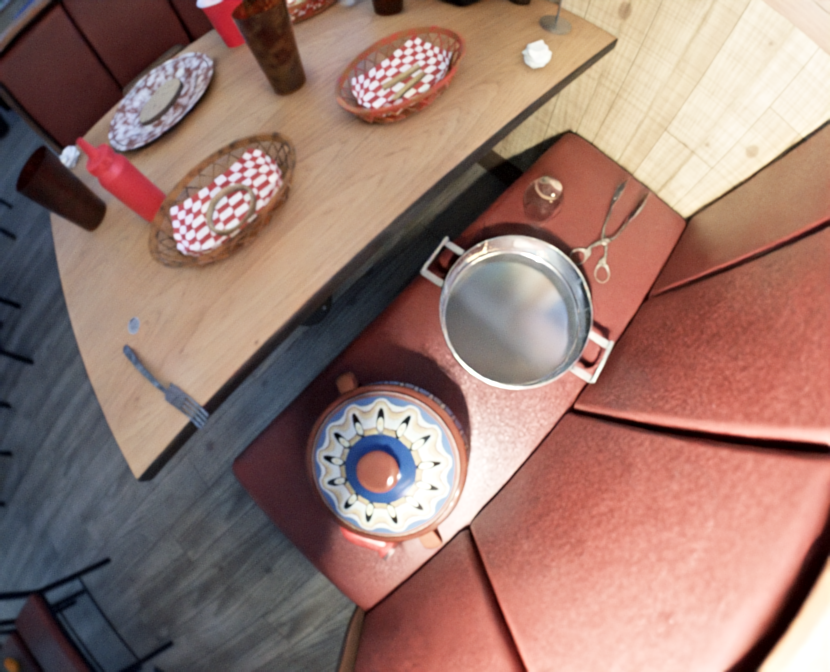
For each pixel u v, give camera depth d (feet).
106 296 1.213
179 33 2.599
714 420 0.893
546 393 2.058
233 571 2.495
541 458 1.715
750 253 1.370
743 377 0.905
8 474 2.194
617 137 2.675
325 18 1.982
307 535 1.658
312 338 3.594
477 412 2.008
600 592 0.681
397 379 2.071
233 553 2.588
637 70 2.099
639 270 2.388
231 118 1.619
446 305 2.250
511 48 1.856
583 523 1.017
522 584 0.942
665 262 2.418
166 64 1.756
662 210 2.595
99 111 2.344
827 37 0.960
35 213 4.121
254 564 2.569
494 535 1.384
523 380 2.079
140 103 1.682
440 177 1.480
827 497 0.380
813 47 1.078
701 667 0.287
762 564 0.390
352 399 1.594
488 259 2.379
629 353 1.838
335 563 1.598
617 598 0.620
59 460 2.592
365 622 1.323
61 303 3.502
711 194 2.313
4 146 5.034
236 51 1.869
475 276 2.330
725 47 1.509
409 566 1.620
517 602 0.868
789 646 0.175
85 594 1.794
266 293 1.262
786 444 0.601
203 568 2.446
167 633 1.915
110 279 1.246
